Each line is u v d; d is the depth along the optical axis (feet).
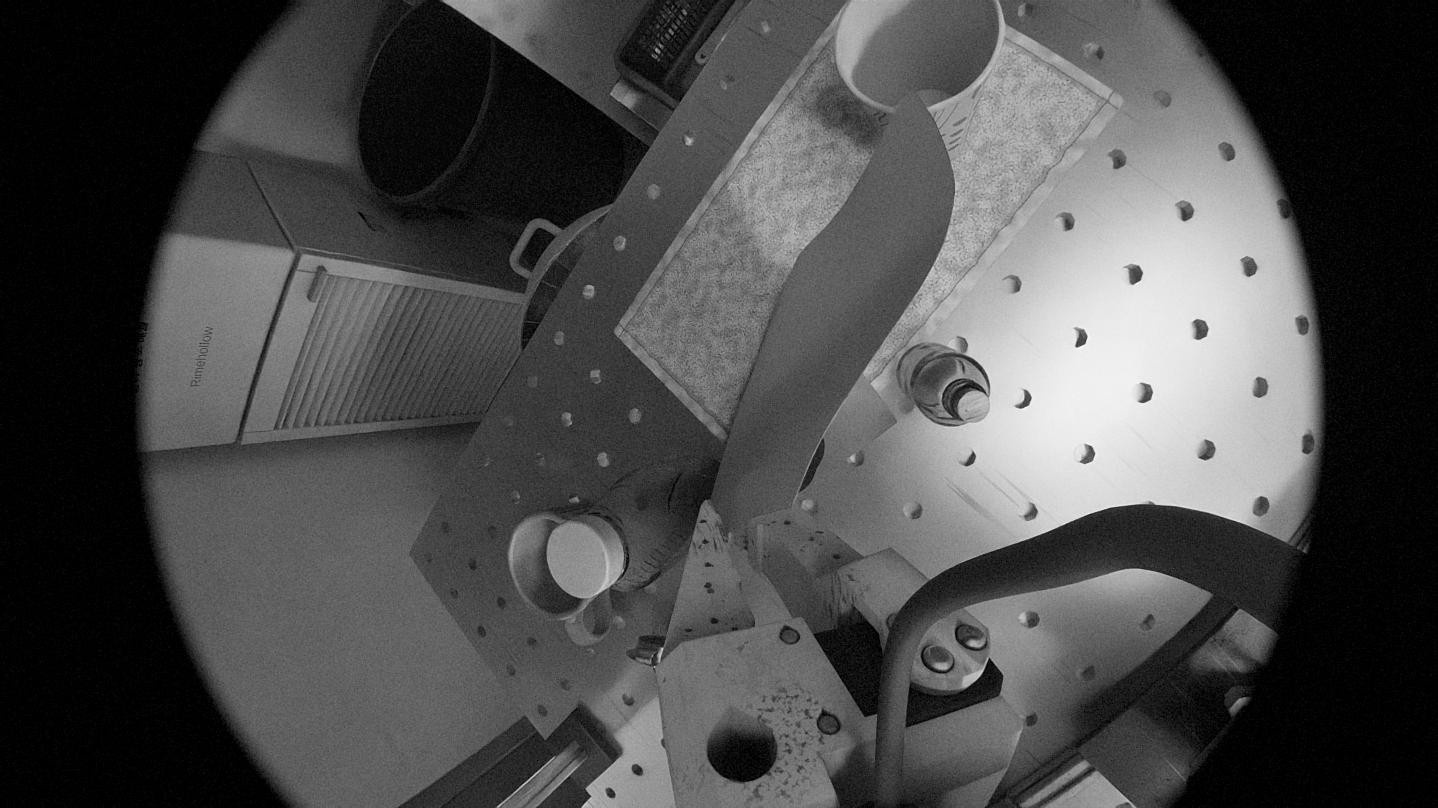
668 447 1.369
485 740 2.527
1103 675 0.991
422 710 2.436
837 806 0.250
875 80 0.958
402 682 2.478
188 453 2.499
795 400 0.662
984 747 0.288
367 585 2.758
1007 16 0.997
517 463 1.580
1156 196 0.916
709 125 1.278
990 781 0.288
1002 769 0.285
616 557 0.861
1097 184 0.959
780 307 1.085
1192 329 0.936
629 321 1.381
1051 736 1.034
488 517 1.643
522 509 1.582
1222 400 0.889
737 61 1.240
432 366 3.599
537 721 1.617
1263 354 0.852
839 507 1.199
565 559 0.872
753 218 1.232
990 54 0.761
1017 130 0.999
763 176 1.217
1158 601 0.947
